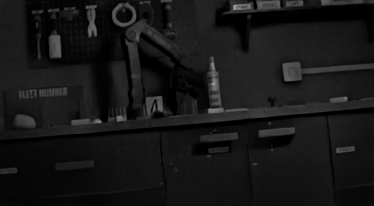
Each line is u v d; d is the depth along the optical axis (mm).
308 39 3003
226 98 2946
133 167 2200
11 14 2909
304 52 2995
